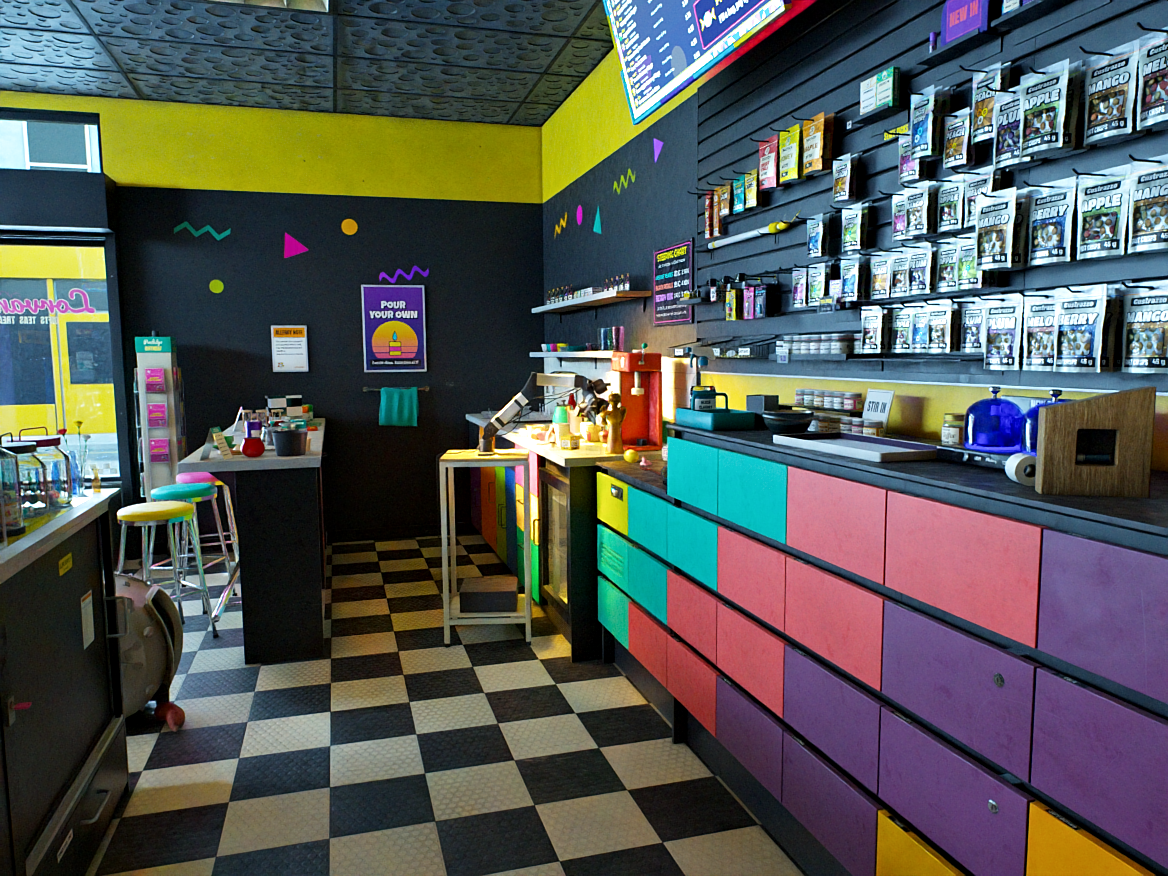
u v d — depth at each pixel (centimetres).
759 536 235.7
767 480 221.0
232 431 509.9
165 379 550.9
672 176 398.5
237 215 582.0
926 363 229.2
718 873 223.7
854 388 265.5
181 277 576.0
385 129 603.5
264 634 379.0
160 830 246.4
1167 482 152.7
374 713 325.4
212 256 580.1
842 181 253.6
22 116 549.4
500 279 637.4
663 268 410.4
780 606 217.0
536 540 434.7
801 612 207.2
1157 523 117.2
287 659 383.0
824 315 276.5
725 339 346.4
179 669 373.0
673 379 405.0
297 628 382.8
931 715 162.5
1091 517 125.8
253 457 378.6
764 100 308.6
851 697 188.1
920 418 236.1
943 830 160.5
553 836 241.5
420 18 428.7
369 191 604.7
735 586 241.5
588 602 376.3
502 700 336.5
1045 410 140.1
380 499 628.6
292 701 337.4
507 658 382.7
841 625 190.7
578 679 357.4
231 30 442.0
